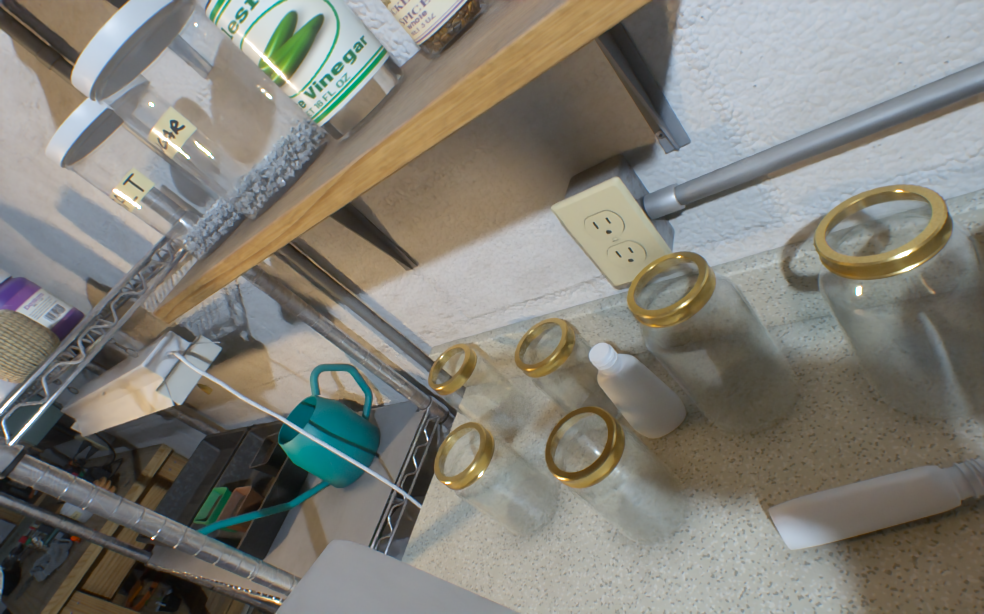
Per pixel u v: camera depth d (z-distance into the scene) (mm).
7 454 510
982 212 400
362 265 721
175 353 749
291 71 344
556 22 210
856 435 439
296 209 348
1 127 716
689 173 469
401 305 769
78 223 858
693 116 429
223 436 1345
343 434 873
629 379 509
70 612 1673
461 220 598
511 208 562
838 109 394
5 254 1037
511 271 640
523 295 669
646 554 492
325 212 342
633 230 468
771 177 451
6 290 746
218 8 324
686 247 534
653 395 526
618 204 451
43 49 558
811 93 391
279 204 405
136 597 3011
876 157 413
